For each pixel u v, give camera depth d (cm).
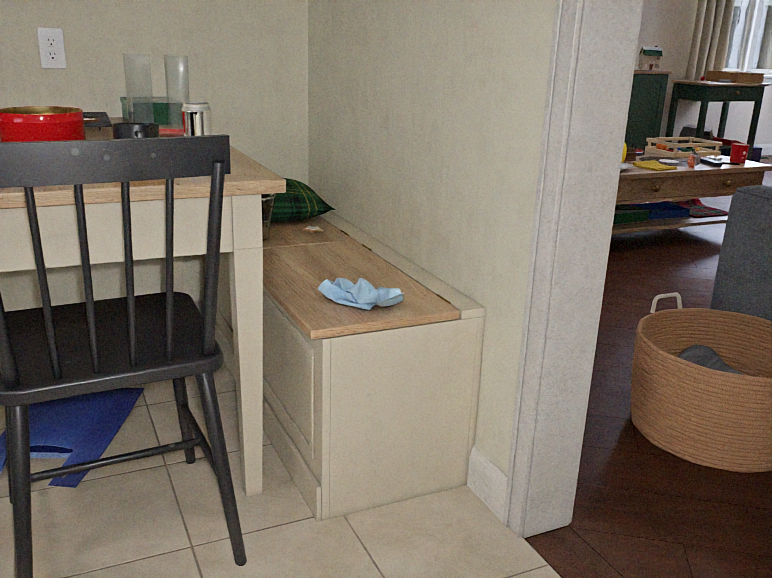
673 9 631.9
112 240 141.4
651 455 196.4
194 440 161.8
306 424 167.9
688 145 408.2
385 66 199.3
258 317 158.8
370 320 155.9
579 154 135.6
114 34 226.7
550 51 135.8
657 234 419.7
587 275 145.7
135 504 168.9
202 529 161.4
